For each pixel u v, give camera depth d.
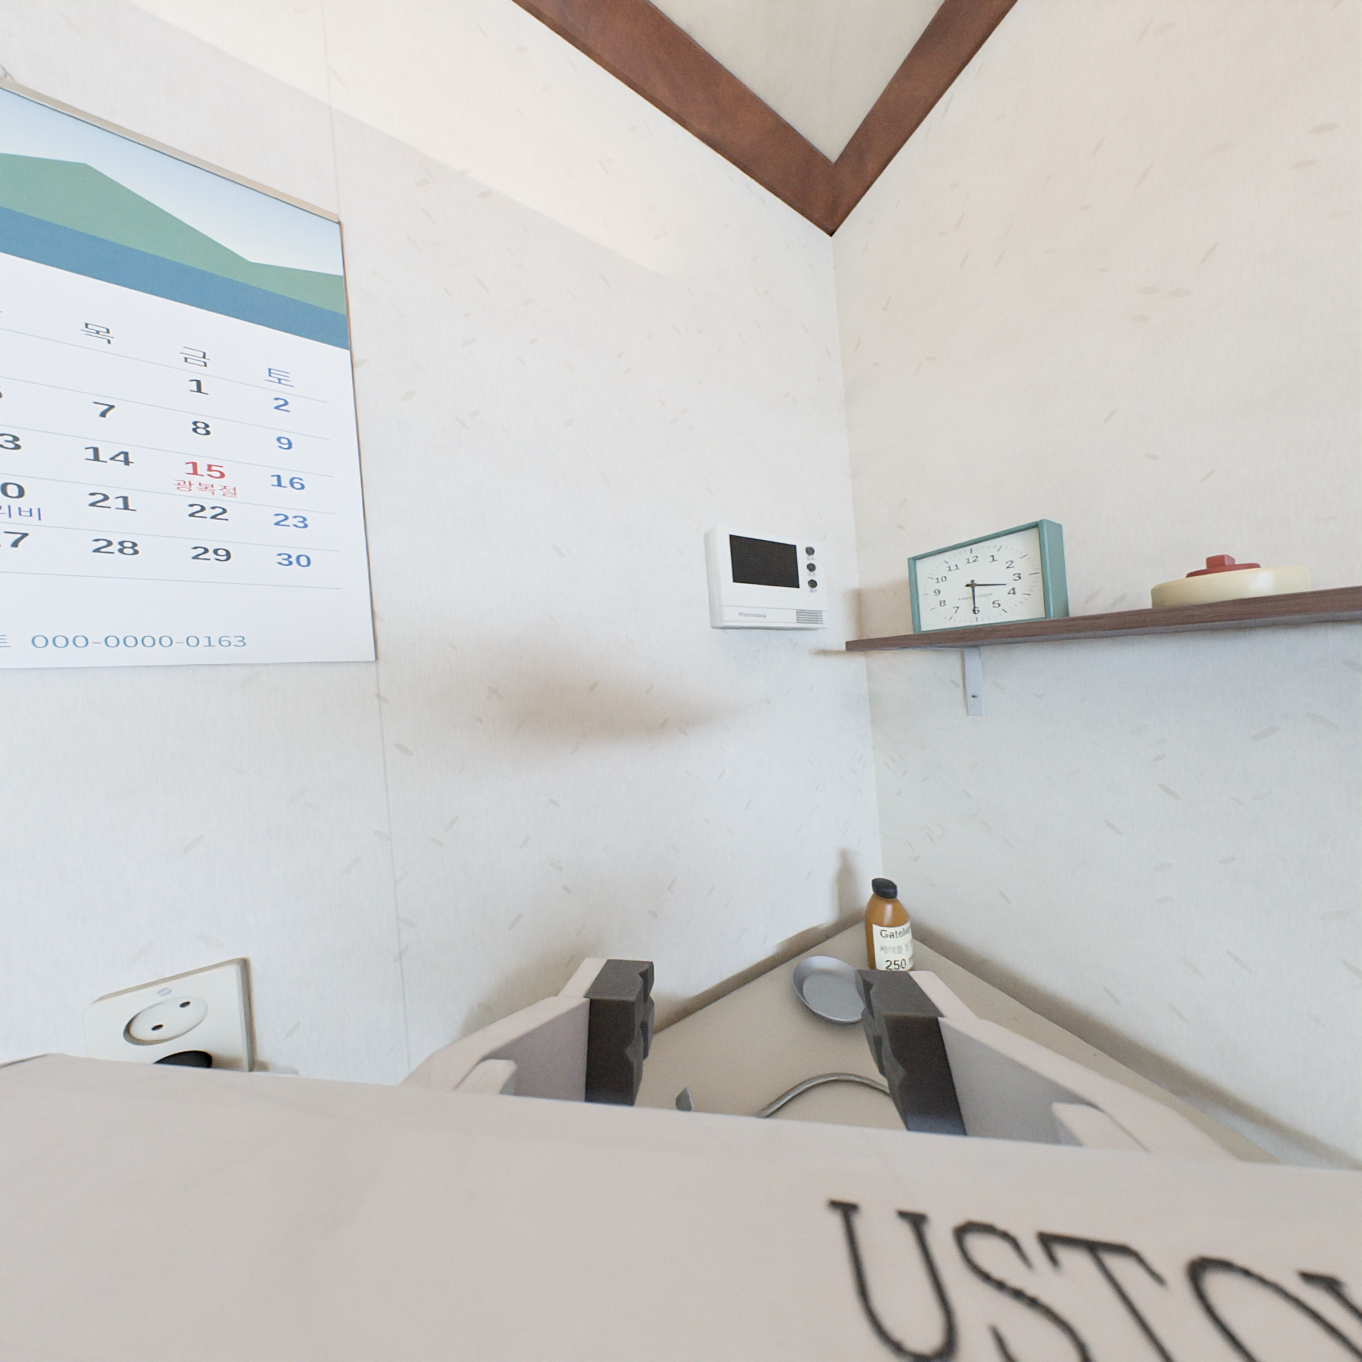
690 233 0.504
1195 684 0.347
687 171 0.505
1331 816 0.295
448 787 0.350
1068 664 0.421
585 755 0.412
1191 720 0.351
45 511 0.247
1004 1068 0.051
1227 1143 0.302
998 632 0.330
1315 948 0.305
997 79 0.438
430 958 0.339
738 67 0.479
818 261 0.625
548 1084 0.057
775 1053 0.388
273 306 0.303
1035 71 0.410
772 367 0.566
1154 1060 0.386
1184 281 0.337
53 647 0.246
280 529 0.300
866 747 0.637
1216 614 0.232
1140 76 0.350
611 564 0.434
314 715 0.308
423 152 0.360
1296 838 0.309
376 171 0.342
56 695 0.248
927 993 0.065
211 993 0.270
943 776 0.546
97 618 0.255
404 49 0.356
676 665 0.469
